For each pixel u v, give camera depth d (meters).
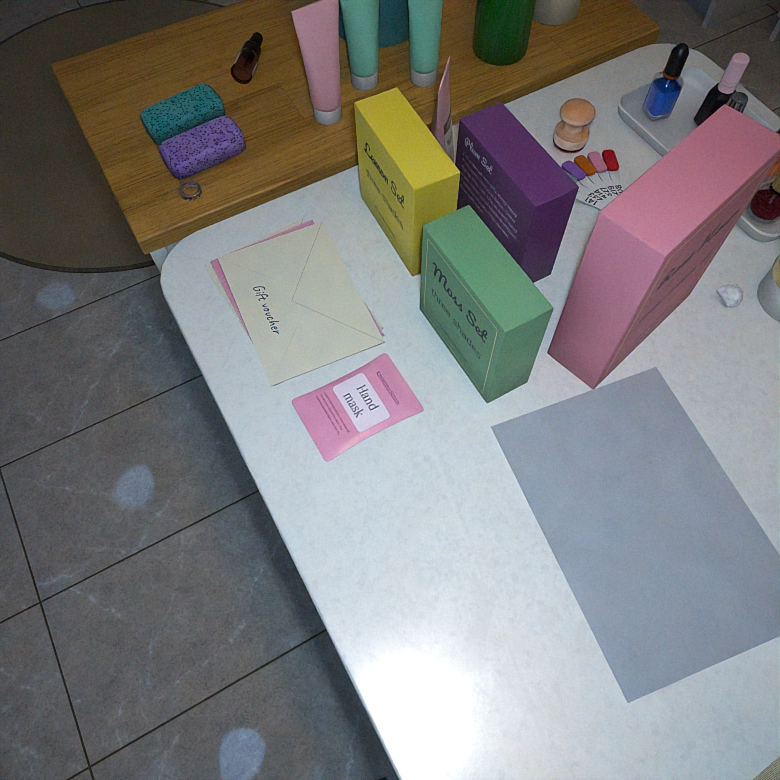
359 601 0.529
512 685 0.501
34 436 1.418
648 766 0.476
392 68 0.831
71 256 1.630
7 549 1.309
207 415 1.436
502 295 0.516
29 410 1.446
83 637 1.233
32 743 1.156
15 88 1.903
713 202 0.465
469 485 0.572
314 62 0.717
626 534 0.551
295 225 0.704
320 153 0.766
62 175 1.751
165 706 1.179
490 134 0.596
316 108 0.770
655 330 0.642
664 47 0.828
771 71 1.914
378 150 0.608
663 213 0.461
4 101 1.879
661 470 0.577
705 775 0.474
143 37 0.861
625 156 0.746
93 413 1.441
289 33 0.863
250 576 1.280
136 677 1.201
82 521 1.333
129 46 0.853
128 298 1.578
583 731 0.486
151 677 1.201
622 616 0.522
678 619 0.521
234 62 0.801
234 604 1.257
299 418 0.603
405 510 0.563
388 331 0.644
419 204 0.585
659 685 0.500
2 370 1.492
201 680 1.198
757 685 0.500
